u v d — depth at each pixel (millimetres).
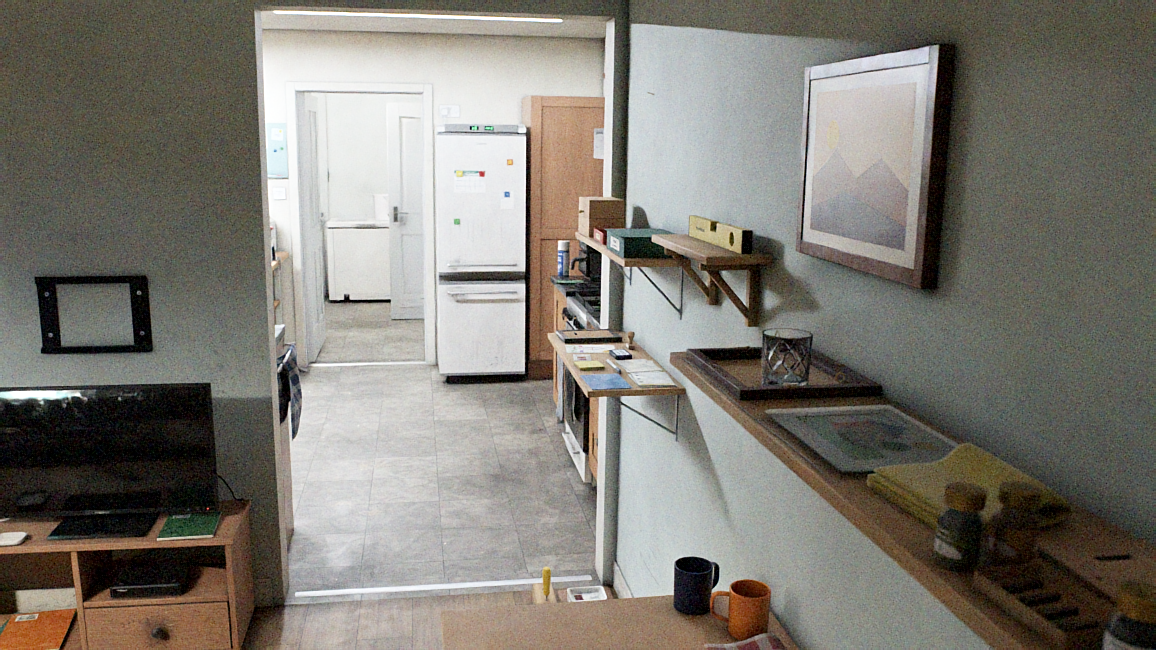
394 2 3074
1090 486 1019
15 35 2896
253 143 3086
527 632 1835
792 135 1831
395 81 6689
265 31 6473
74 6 2910
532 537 4055
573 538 4052
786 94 1856
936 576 863
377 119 10015
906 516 1003
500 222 6365
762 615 1800
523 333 6545
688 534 2607
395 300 8846
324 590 3538
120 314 3121
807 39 1749
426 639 3203
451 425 5631
